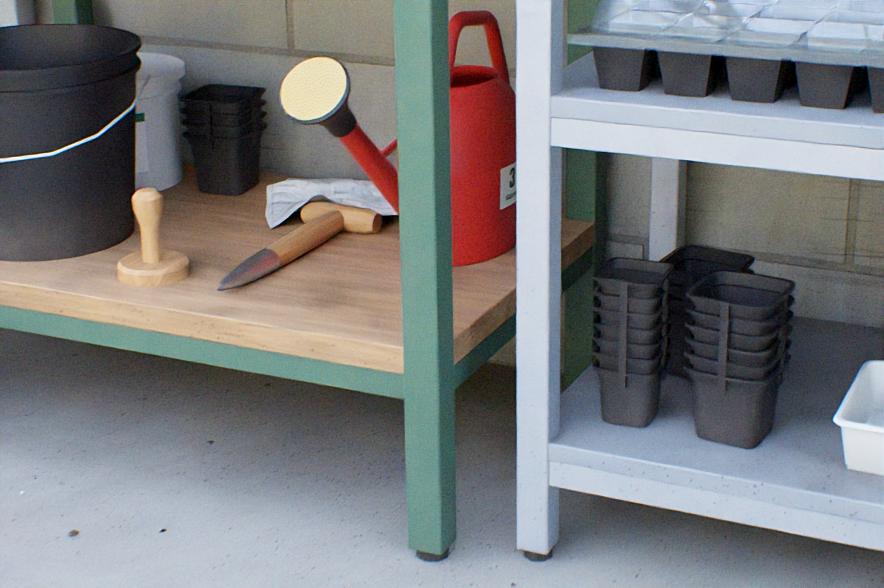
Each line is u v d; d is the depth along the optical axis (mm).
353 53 2199
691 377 1689
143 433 2077
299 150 2283
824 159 1492
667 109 1538
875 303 2005
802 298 2043
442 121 1611
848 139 1476
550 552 1768
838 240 2000
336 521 1855
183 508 1891
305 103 1616
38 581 1746
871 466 1630
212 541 1818
